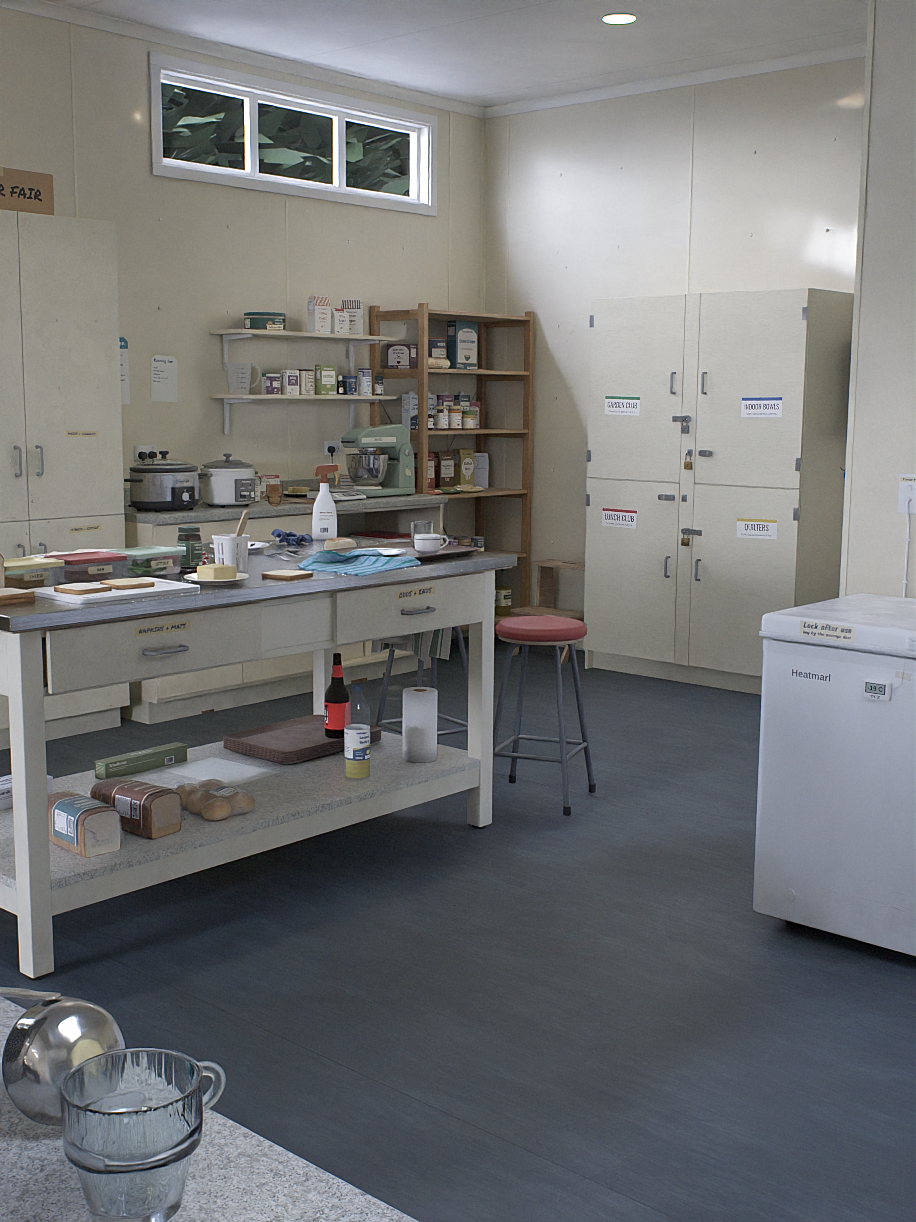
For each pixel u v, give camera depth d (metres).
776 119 6.742
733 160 6.917
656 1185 2.518
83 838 3.522
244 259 6.766
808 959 3.540
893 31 3.945
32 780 3.298
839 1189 2.510
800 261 6.738
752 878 4.135
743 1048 3.052
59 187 5.986
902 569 4.098
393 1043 3.063
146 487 5.950
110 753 5.519
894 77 3.958
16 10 5.754
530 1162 2.591
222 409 6.763
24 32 5.791
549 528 7.932
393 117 7.397
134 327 6.342
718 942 3.646
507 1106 2.795
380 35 6.305
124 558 3.772
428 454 7.644
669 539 6.872
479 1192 2.492
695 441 6.716
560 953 3.566
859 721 3.476
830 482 6.593
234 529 6.148
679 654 6.906
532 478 7.975
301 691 6.650
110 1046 0.960
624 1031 3.130
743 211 6.911
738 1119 2.751
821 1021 3.188
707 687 6.868
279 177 6.944
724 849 4.400
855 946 3.627
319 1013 3.209
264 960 3.508
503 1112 2.771
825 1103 2.816
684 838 4.507
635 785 5.119
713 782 5.167
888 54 3.962
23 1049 0.937
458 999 3.289
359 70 6.985
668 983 3.388
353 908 3.869
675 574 6.871
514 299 7.923
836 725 3.519
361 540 4.886
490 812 4.596
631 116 7.280
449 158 7.748
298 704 6.421
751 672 6.646
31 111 5.852
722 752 5.607
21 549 5.454
